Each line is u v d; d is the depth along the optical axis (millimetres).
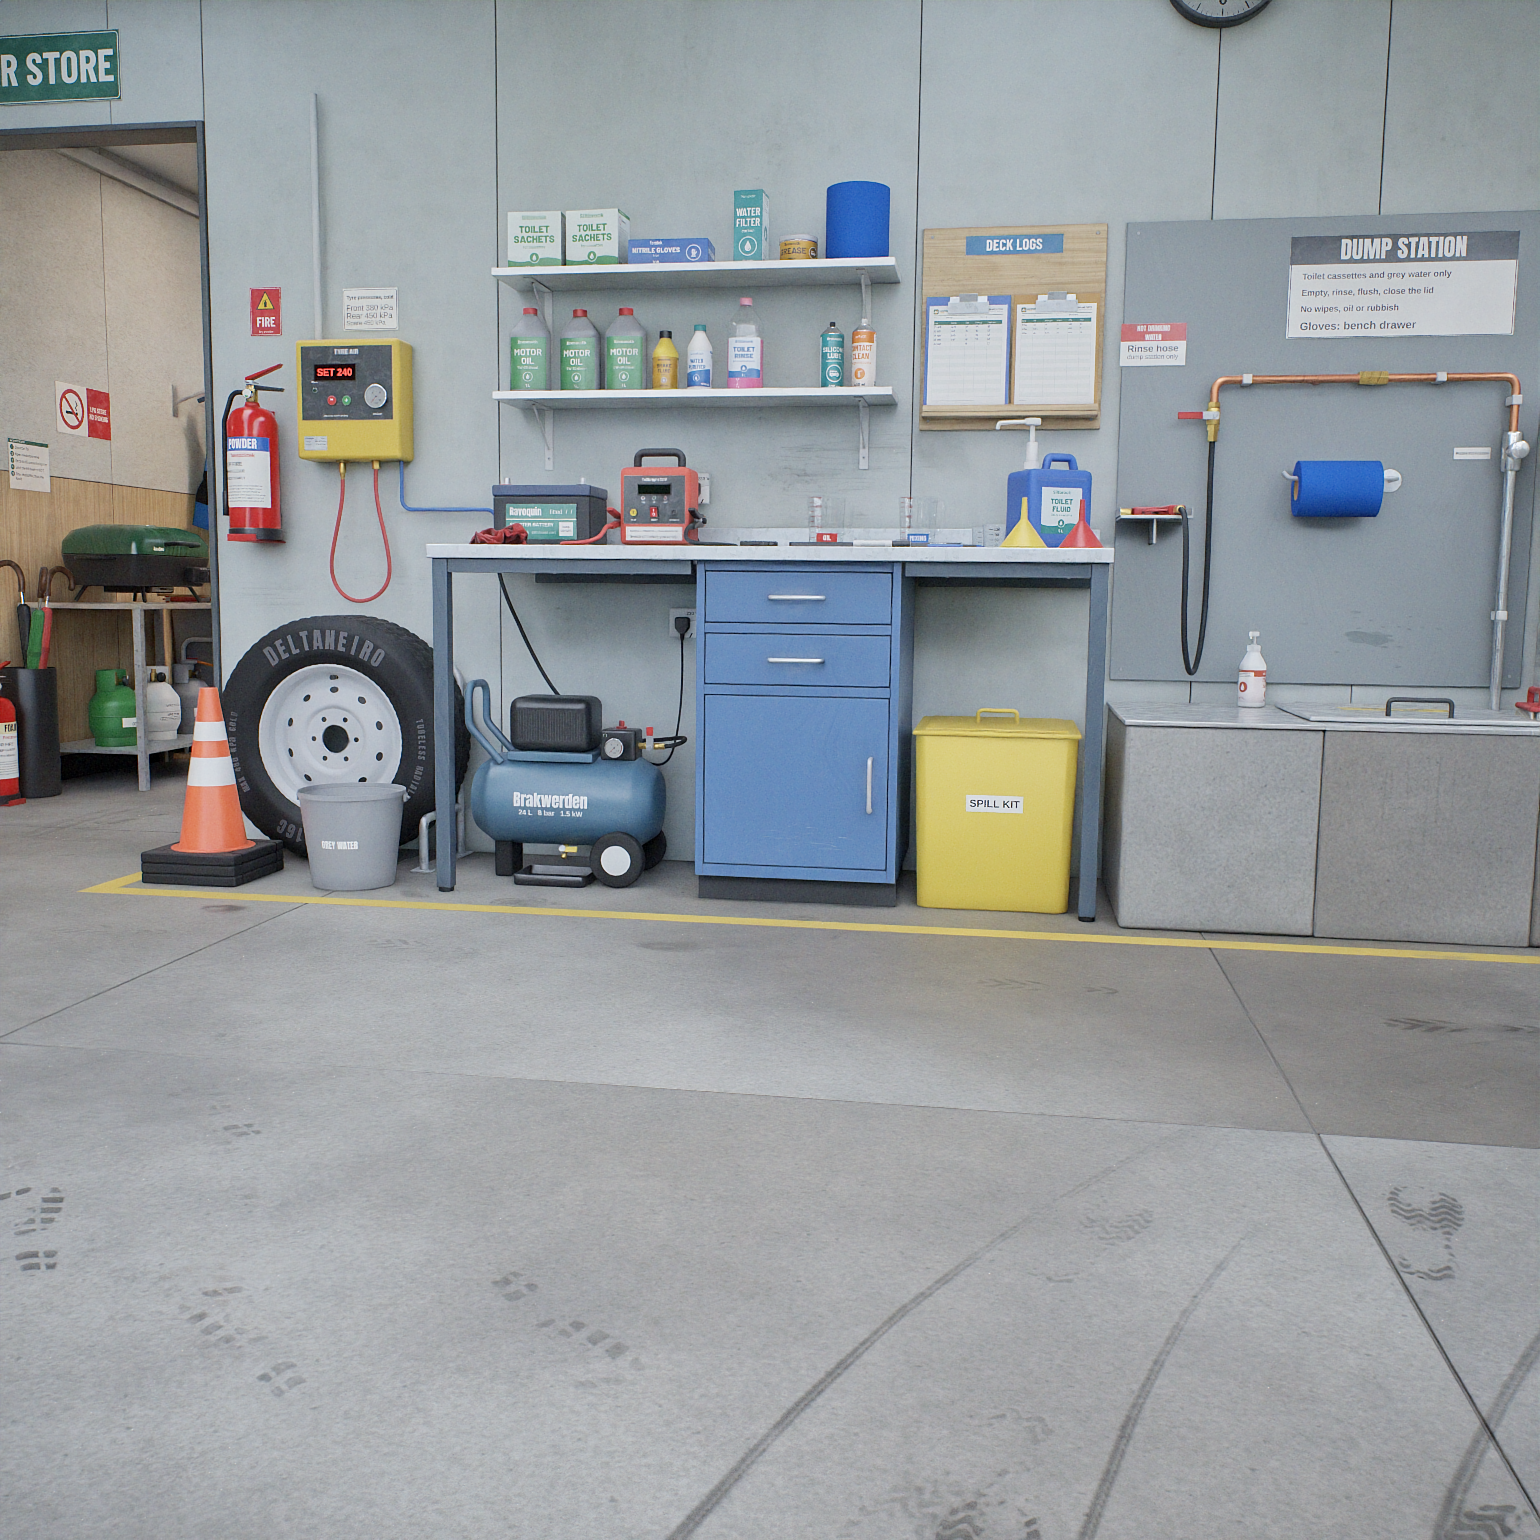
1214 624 3969
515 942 3279
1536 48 3698
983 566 3502
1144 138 3876
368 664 4105
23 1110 2191
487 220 4195
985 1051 2531
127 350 6304
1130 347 3924
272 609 4438
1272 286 3849
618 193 4124
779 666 3632
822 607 3598
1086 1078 2394
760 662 3639
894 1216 1852
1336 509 3759
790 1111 2225
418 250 4238
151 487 6512
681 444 4173
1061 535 3796
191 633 6683
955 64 3935
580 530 4003
